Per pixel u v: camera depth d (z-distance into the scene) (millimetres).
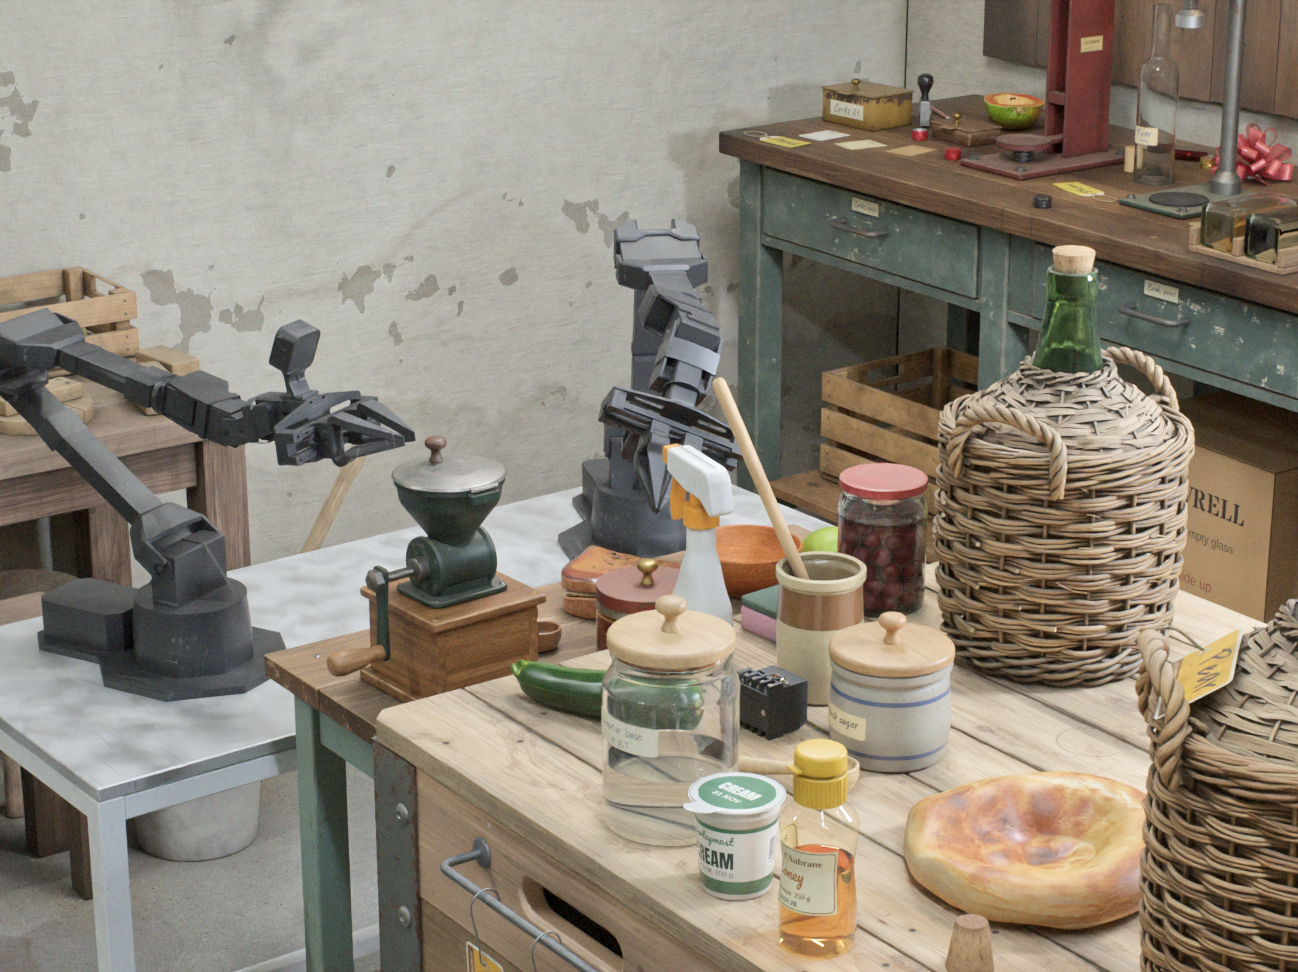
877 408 4937
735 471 5459
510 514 3514
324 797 2793
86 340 4270
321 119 4709
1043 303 4362
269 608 3202
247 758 2835
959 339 5326
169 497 4729
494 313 5024
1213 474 4316
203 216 4625
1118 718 2409
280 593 3249
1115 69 4915
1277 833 1690
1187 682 1759
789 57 5266
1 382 3023
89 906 3932
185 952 3802
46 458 3950
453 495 2581
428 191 4873
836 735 2315
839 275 5483
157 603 2987
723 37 5162
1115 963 1991
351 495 4942
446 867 2267
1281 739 1693
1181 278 4056
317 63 4676
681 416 2790
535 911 2263
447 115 4854
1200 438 4361
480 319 5010
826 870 1975
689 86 5145
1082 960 1995
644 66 5074
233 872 4032
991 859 2093
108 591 3104
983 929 1963
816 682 2425
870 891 2099
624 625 2178
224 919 3894
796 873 1983
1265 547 4245
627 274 3091
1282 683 1715
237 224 4667
